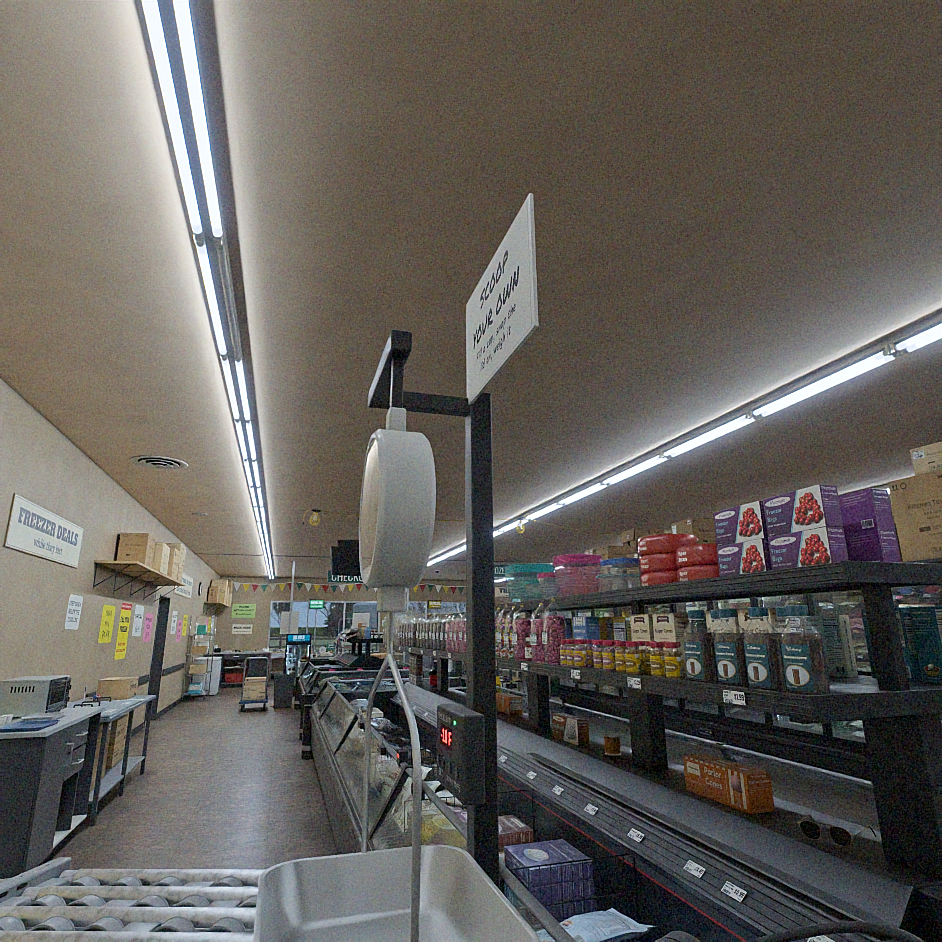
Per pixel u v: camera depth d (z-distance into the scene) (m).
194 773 6.514
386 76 1.933
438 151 2.238
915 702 1.332
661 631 2.182
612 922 1.848
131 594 8.165
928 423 5.291
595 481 7.163
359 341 3.705
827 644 1.930
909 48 1.853
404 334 0.846
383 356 0.903
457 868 0.839
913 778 1.374
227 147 2.211
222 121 2.098
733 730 7.171
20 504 4.617
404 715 6.023
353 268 2.957
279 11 1.727
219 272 2.891
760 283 3.114
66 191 2.425
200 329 3.542
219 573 18.448
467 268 2.964
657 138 2.186
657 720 2.370
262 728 9.489
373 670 9.971
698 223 2.648
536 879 2.069
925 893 1.242
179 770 6.661
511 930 0.654
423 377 4.241
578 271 2.997
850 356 3.955
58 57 1.860
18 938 1.448
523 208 0.879
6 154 2.235
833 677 1.863
